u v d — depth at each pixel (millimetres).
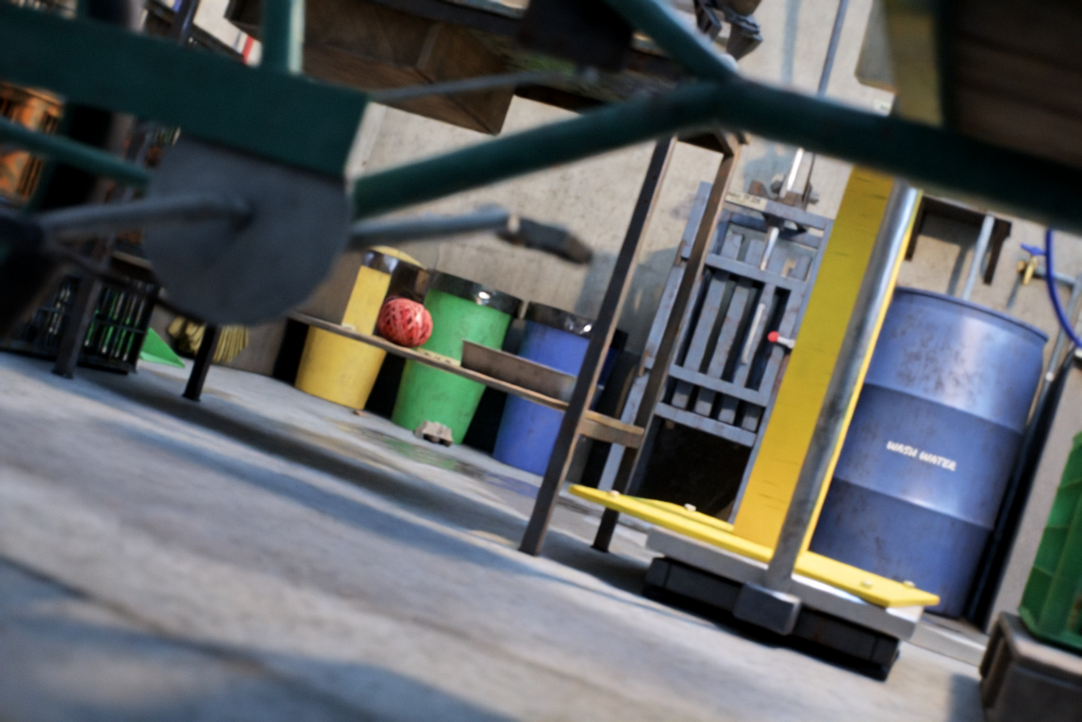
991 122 1292
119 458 1783
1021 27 1022
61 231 1094
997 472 3875
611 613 1905
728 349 4071
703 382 4032
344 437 3313
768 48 4578
